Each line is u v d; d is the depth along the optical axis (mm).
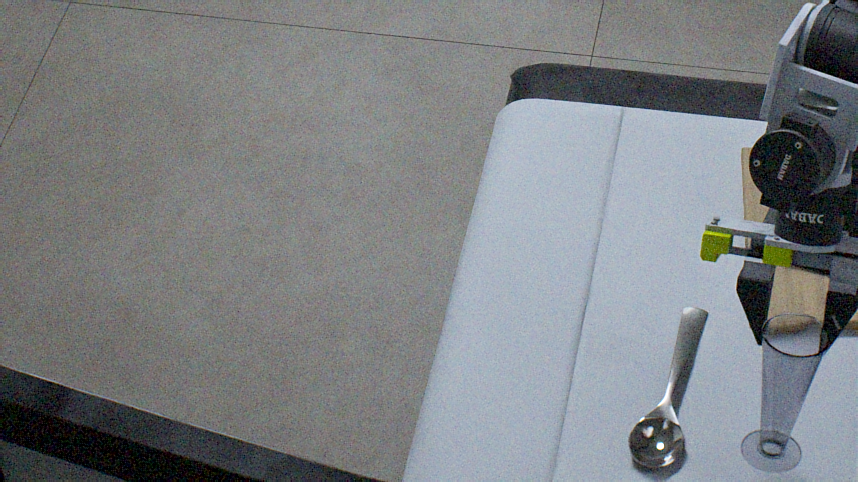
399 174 3235
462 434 1786
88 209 3185
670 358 1845
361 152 3273
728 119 2073
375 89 3381
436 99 3361
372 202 3191
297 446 2841
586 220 1973
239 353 2967
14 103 3367
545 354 1851
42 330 3001
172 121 3331
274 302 3040
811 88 1604
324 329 3000
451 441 1782
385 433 2857
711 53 3433
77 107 3358
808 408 1798
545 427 1789
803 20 1626
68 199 3202
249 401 2901
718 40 3457
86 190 3216
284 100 3364
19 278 3078
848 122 1595
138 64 3434
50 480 845
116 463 804
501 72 3407
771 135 1576
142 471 801
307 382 2926
